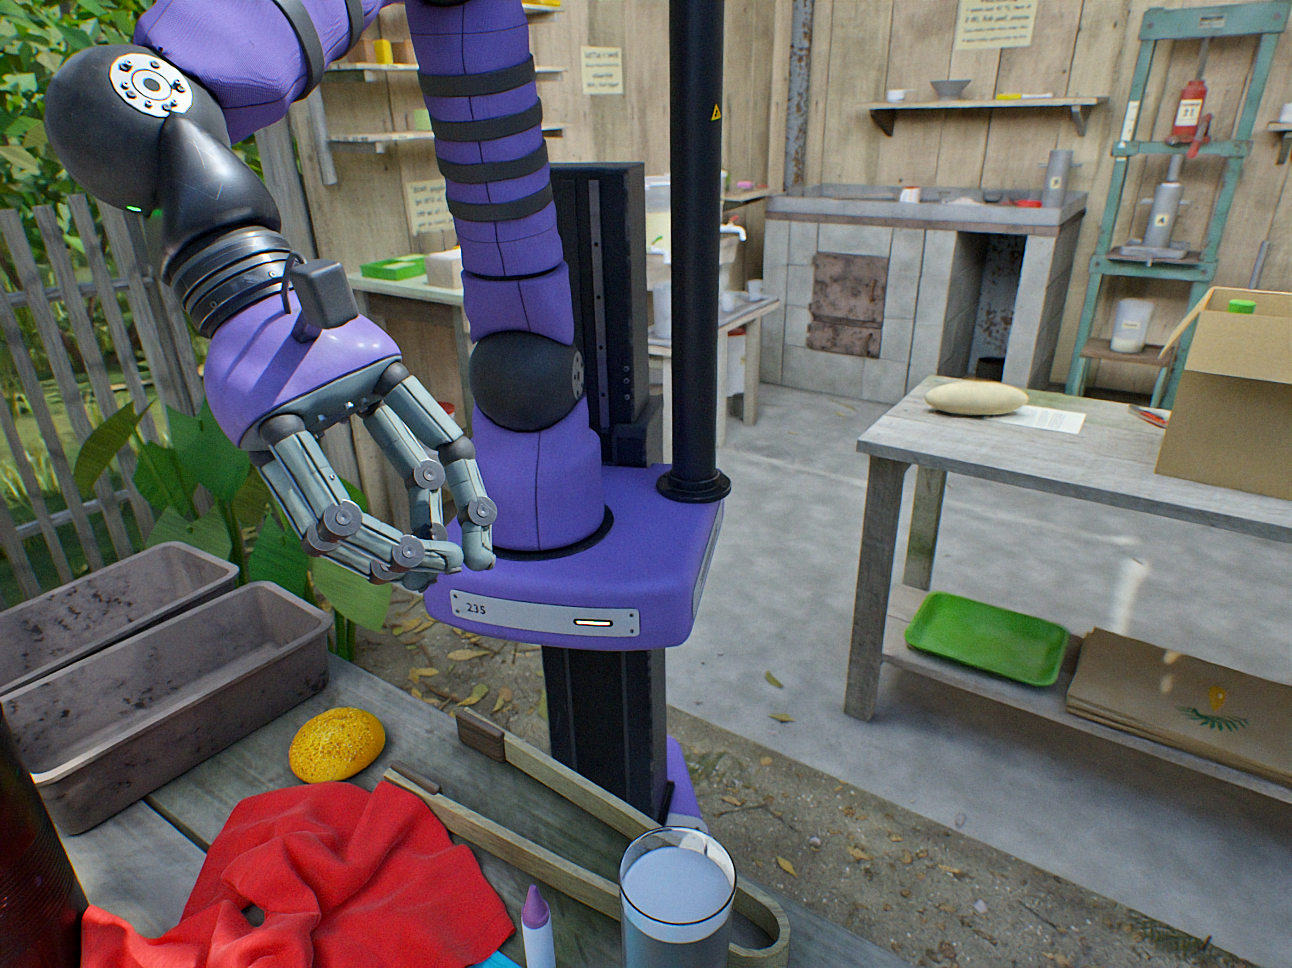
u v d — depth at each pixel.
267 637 0.829
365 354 0.399
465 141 0.660
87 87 0.364
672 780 1.441
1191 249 3.513
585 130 3.150
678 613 0.796
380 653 2.166
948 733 1.878
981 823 1.649
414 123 2.502
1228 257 3.454
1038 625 1.928
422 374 2.750
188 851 0.613
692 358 0.879
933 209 3.423
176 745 0.664
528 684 2.069
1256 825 1.635
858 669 1.872
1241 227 3.394
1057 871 1.546
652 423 1.042
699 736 1.887
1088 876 1.536
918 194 3.734
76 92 0.364
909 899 1.499
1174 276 3.301
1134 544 2.627
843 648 2.172
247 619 0.811
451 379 2.864
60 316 5.693
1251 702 1.641
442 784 0.665
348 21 0.477
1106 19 3.395
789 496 2.995
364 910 0.546
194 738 0.676
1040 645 1.892
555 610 0.796
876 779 1.758
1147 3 3.305
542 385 0.776
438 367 2.802
